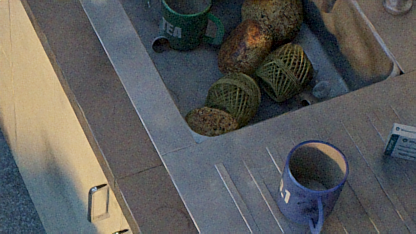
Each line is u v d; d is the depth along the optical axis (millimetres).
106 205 1847
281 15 1929
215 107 1844
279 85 1853
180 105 1909
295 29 1937
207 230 1609
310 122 1696
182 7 1981
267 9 1936
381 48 1771
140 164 1670
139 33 1985
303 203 1559
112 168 1667
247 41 1850
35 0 1826
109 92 1734
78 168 1958
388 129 1688
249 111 1830
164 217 1625
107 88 1738
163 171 1663
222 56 1895
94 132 1699
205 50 1965
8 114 2446
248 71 1873
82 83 1744
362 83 1867
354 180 1643
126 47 1771
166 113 1709
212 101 1843
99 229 1954
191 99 1914
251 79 1852
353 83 1897
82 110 1719
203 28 1931
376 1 1808
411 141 1622
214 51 1963
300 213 1583
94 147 1708
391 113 1702
